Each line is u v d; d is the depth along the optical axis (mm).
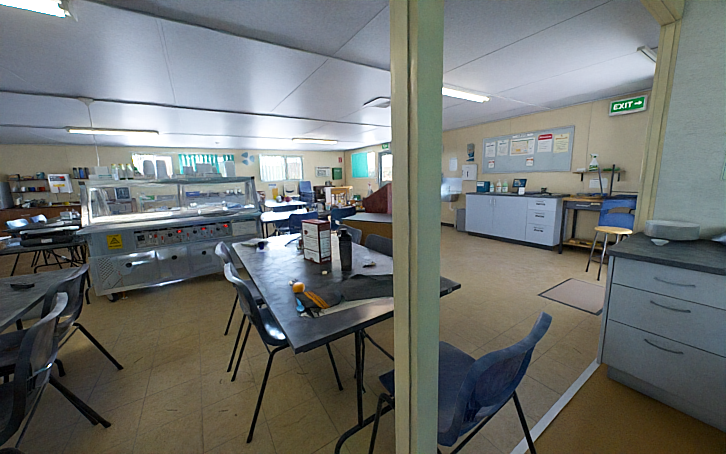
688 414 1371
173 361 1924
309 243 1780
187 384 1700
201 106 3512
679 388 1351
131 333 2304
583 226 4164
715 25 1538
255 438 1329
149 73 2402
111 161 6748
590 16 1745
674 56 1678
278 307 1173
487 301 2648
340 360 1872
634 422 1343
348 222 2915
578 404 1456
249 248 2203
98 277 2803
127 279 2941
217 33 1761
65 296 1185
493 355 697
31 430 1417
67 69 2260
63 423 1452
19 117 3738
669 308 1324
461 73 2668
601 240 3996
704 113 1606
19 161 5925
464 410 736
